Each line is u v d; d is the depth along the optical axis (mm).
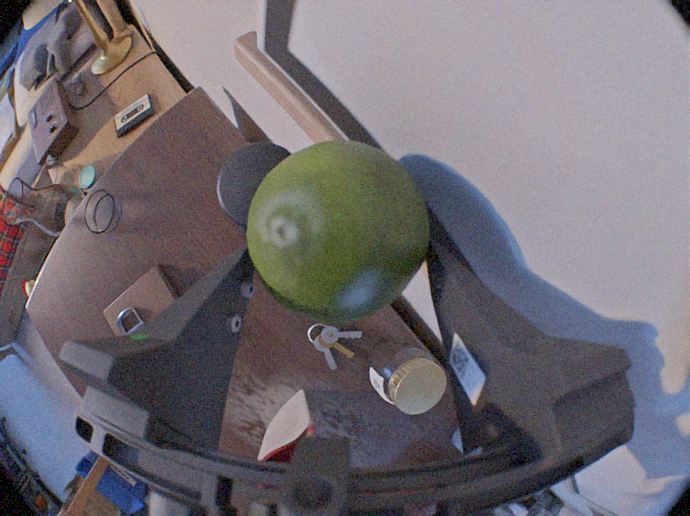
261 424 320
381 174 84
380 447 367
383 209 80
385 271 83
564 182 61
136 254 276
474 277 85
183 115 285
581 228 65
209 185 300
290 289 85
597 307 76
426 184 123
